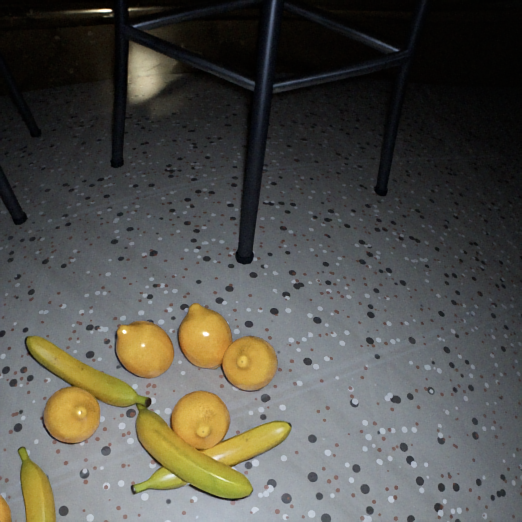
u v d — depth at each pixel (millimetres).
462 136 829
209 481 387
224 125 755
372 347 529
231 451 429
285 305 550
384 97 890
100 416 443
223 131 742
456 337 545
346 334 536
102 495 446
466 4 705
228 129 747
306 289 563
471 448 478
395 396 502
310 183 670
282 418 486
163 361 461
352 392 502
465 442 481
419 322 551
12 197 567
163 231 603
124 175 667
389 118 518
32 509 407
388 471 464
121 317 536
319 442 476
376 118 824
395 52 415
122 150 648
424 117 856
